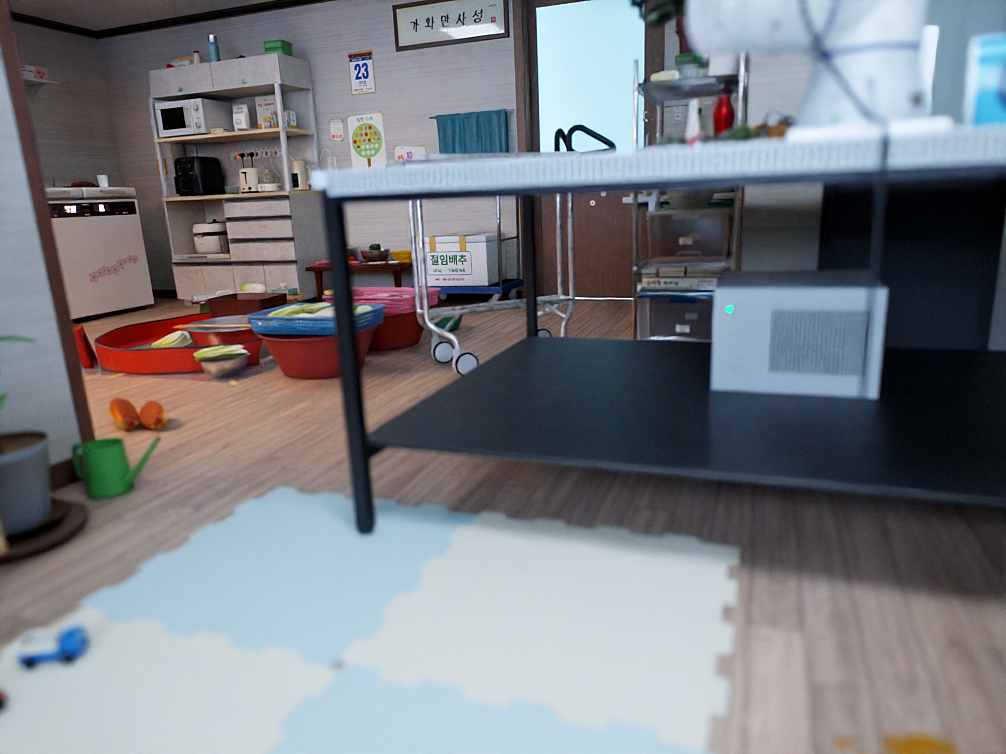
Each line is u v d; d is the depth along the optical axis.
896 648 1.157
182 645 1.236
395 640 1.223
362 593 1.375
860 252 2.372
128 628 1.295
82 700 1.108
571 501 1.766
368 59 5.106
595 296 5.084
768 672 1.114
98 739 1.024
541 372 2.129
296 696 1.095
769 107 2.398
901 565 1.405
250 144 5.601
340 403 2.729
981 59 1.182
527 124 4.854
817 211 2.427
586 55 4.707
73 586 1.470
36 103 5.434
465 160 2.931
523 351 2.427
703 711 1.024
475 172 1.264
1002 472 1.265
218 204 5.854
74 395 2.025
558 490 1.835
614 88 4.698
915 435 1.466
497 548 1.527
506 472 1.971
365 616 1.298
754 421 1.599
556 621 1.256
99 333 4.601
